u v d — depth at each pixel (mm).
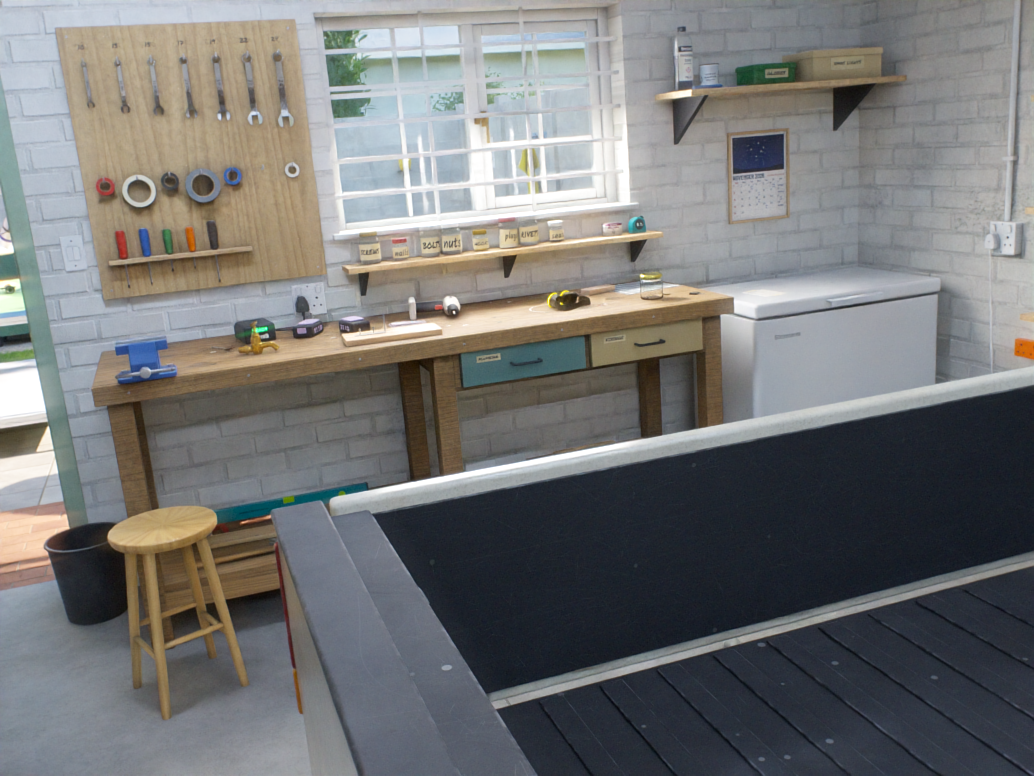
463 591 1579
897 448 1817
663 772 1447
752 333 3713
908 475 1839
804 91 4225
